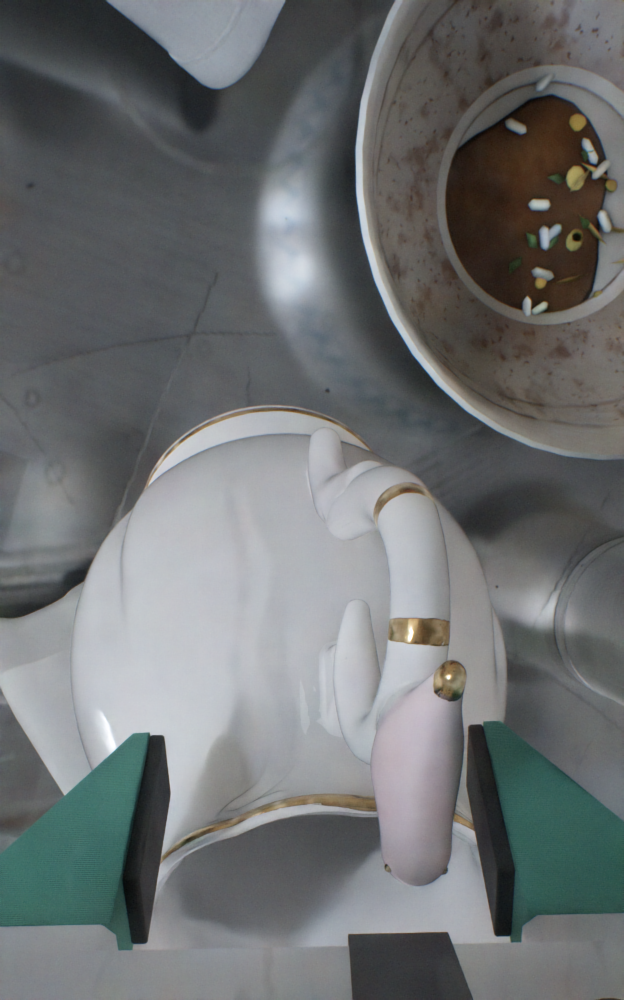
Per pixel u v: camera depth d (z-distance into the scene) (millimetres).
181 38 328
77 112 367
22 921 142
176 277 383
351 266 391
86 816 159
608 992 108
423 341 356
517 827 151
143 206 377
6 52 360
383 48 318
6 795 413
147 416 391
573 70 378
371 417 403
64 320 380
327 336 395
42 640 347
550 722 440
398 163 367
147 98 370
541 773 161
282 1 331
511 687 434
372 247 329
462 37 361
